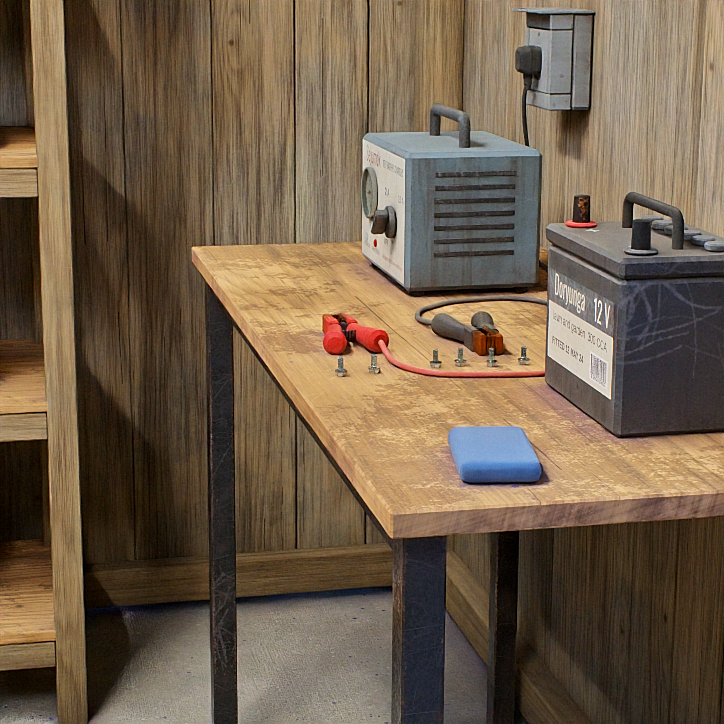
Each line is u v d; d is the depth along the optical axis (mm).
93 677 2841
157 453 3092
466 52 2959
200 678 2839
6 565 2898
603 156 2337
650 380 1483
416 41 3009
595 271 1518
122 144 2953
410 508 1303
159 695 2774
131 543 3120
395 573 1355
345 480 1553
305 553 3167
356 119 3031
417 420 1546
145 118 2951
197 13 2929
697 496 1347
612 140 2302
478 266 2089
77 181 2950
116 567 3091
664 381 1486
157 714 2705
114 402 3053
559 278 1610
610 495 1337
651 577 2237
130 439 3075
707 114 2001
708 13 1986
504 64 2752
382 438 1488
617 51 2270
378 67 3018
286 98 2996
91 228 2974
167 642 2984
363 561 3178
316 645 2975
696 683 2109
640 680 2293
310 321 1951
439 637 1349
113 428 3064
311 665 2892
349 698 2766
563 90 2358
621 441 1483
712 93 1985
